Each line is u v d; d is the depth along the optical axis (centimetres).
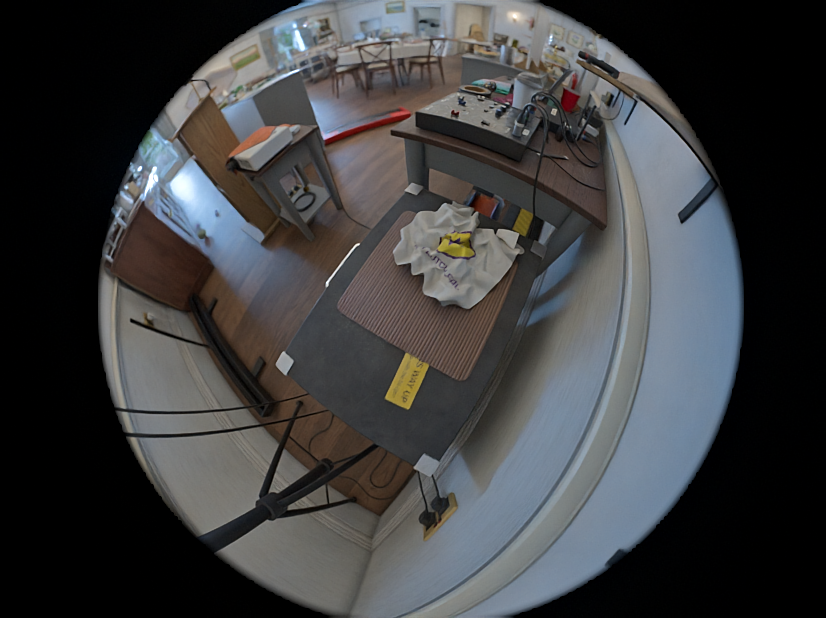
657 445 8.5
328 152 156.1
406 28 288.2
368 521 66.6
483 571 11.4
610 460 13.5
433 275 44.5
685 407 7.3
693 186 9.0
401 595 15.1
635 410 14.4
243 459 57.6
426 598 12.0
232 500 32.9
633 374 17.1
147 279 61.3
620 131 36.1
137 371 30.8
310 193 116.8
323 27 243.1
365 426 37.6
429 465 34.7
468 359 41.1
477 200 98.3
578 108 50.4
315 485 37.6
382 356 41.9
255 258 122.2
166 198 105.9
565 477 15.8
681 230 13.4
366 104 193.5
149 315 58.1
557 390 35.0
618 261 31.6
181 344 78.7
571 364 35.1
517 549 12.0
